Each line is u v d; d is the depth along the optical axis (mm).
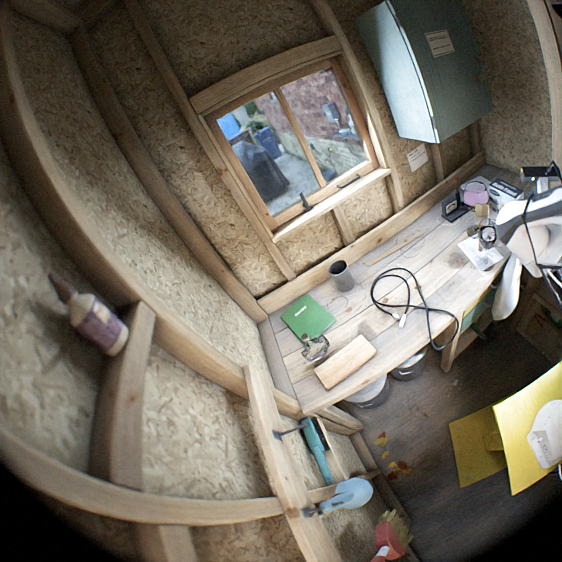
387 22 532
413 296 772
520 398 328
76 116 378
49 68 260
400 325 697
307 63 689
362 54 778
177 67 620
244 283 1027
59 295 178
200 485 179
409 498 522
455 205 952
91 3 337
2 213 132
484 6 488
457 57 587
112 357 218
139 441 135
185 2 513
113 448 102
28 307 137
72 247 246
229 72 685
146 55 560
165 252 604
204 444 267
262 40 665
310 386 668
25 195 185
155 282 477
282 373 750
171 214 719
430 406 955
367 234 1030
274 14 629
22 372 83
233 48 650
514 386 724
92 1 334
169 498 96
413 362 988
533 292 737
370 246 1050
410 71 610
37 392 88
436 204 1084
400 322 706
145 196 642
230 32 620
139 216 553
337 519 279
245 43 654
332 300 937
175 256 652
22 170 172
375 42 648
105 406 149
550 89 327
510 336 974
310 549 99
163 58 544
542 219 234
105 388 173
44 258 197
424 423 887
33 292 155
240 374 458
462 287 687
